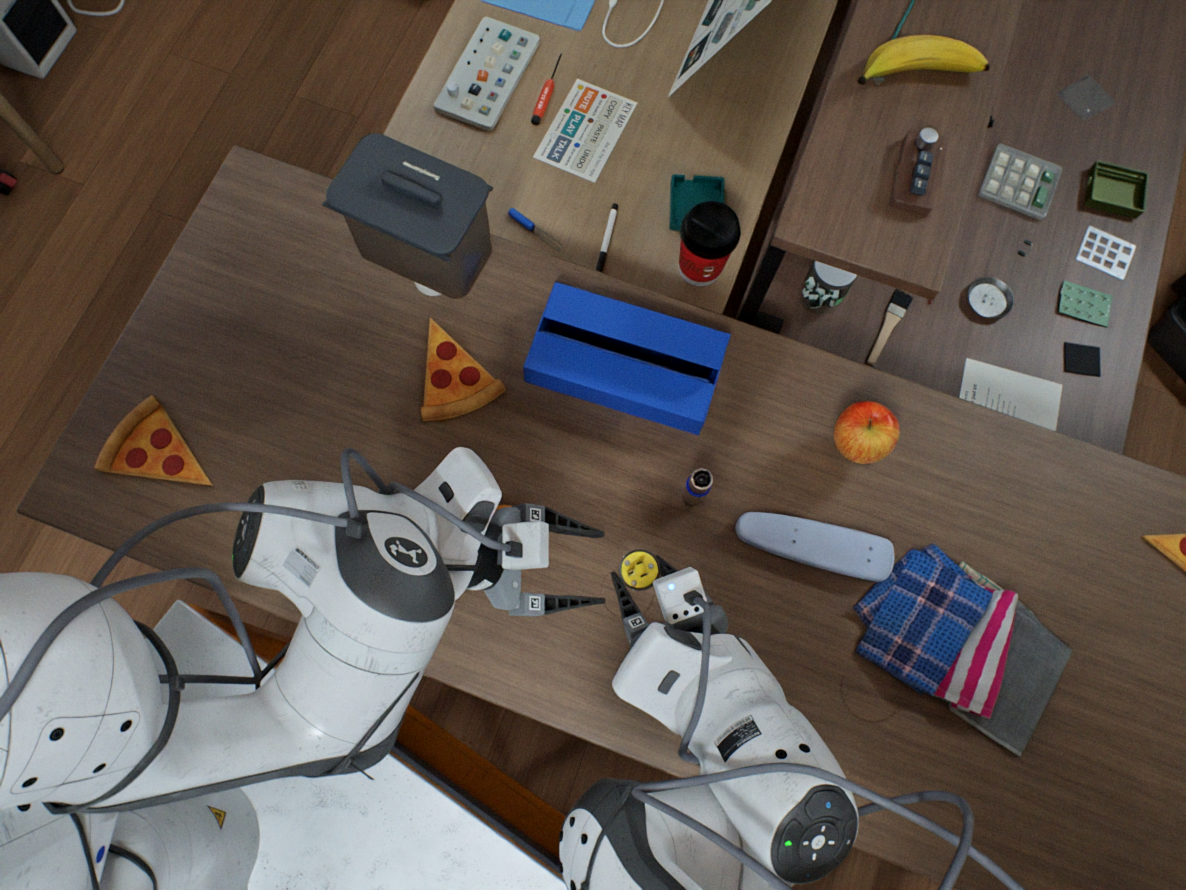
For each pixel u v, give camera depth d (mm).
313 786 974
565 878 640
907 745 1031
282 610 1064
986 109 1086
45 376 2128
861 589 1085
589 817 629
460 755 1746
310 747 599
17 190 2280
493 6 1517
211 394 1145
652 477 1123
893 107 1084
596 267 1359
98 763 431
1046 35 1547
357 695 595
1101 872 994
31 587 421
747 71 1487
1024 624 1053
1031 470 1136
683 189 1408
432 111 1450
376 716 610
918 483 1128
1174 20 1562
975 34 1120
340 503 653
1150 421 2149
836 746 1029
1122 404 1339
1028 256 1413
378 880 947
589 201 1405
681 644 679
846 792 595
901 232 1031
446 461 729
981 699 1022
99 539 1085
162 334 1169
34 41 2302
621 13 1518
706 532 1103
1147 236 1429
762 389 1163
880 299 1385
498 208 1397
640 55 1492
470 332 1179
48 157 2235
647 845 599
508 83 1455
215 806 910
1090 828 1008
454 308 1189
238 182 1241
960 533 1109
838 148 1065
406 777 978
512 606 770
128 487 1106
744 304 1307
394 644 584
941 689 1038
